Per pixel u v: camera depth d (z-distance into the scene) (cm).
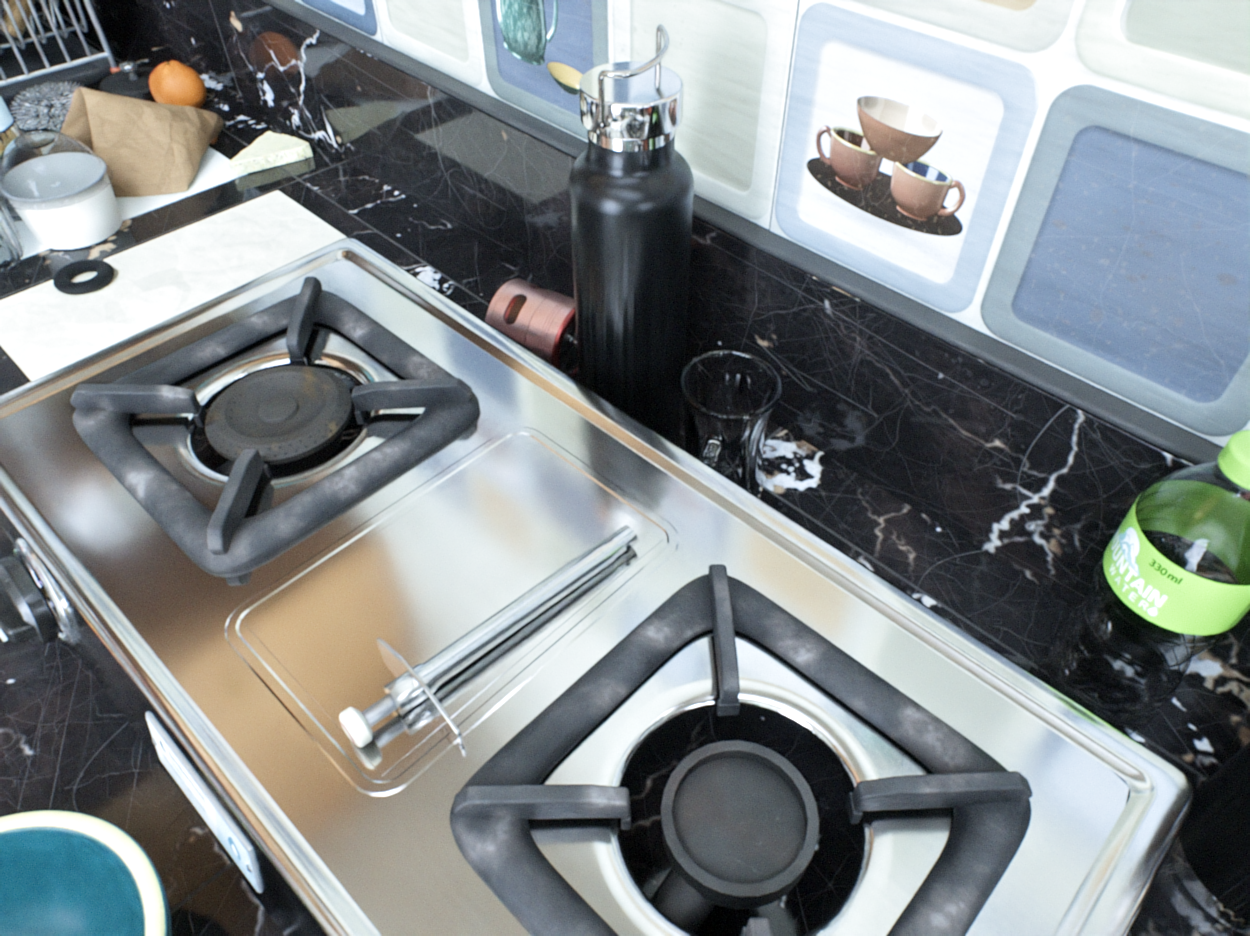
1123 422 48.0
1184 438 47.0
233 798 37.7
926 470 59.9
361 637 43.4
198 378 56.8
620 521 48.5
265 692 41.4
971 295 52.2
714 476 50.5
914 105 48.7
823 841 46.7
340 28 85.6
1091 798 38.0
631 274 51.9
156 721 41.6
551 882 34.7
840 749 39.6
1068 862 36.2
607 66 48.8
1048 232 47.0
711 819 38.5
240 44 100.9
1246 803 40.2
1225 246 41.4
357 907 34.9
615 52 62.4
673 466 51.2
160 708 40.6
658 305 54.0
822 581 45.8
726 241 62.1
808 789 38.6
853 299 56.7
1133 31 39.6
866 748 39.5
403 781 38.4
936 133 48.6
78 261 81.7
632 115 45.9
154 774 49.2
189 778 40.7
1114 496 50.7
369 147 91.9
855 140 52.4
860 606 44.8
